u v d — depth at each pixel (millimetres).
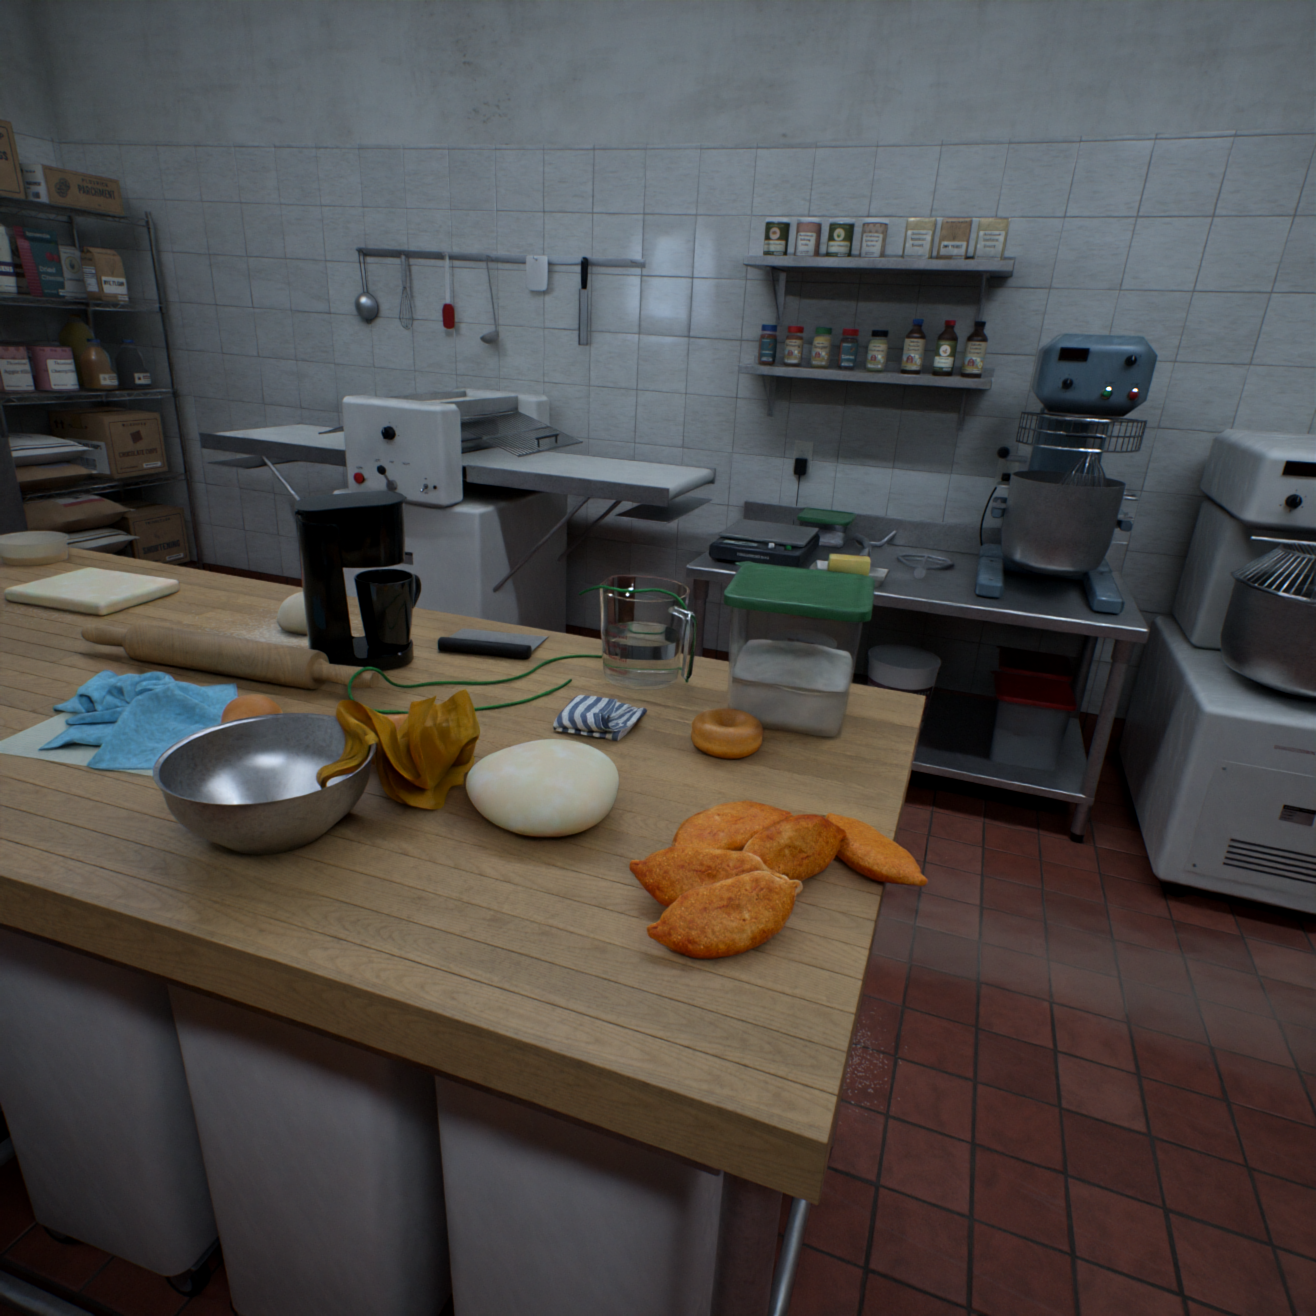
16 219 3903
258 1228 1163
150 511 4281
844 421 3245
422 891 833
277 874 848
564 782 915
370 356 3829
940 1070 1848
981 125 2830
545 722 1197
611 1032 681
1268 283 2714
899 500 3267
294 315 3893
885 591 2669
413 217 3565
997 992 2075
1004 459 2919
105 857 862
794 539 2903
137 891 815
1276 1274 1498
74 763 1027
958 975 2124
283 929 774
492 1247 1010
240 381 4099
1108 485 2701
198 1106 1116
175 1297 1365
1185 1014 2048
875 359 2997
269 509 4278
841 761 1134
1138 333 2860
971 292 2980
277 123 3638
